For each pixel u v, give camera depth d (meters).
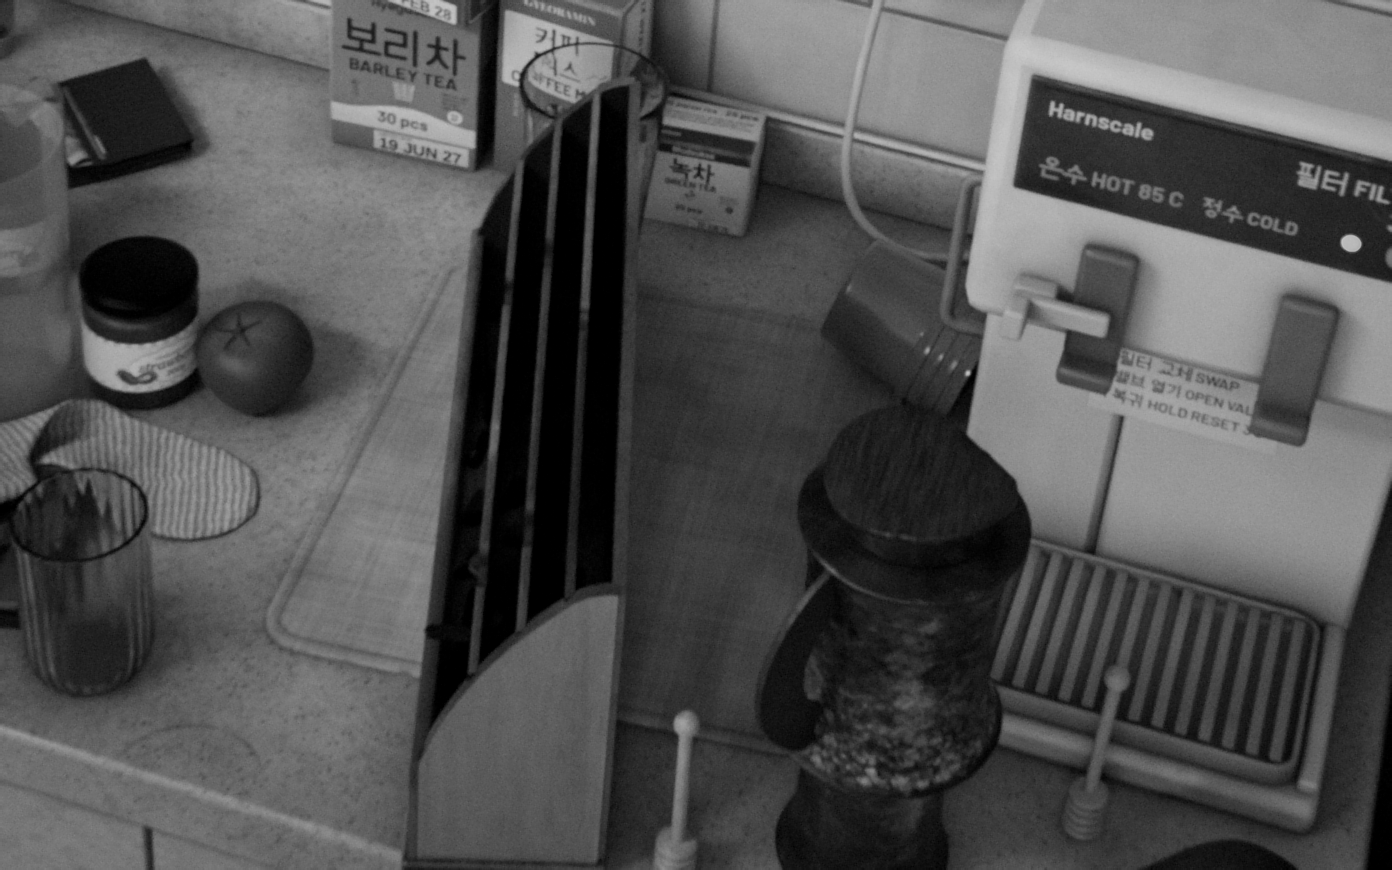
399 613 1.346
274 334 1.448
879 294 1.489
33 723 1.266
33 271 1.525
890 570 1.105
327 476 1.430
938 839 1.238
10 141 1.526
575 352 1.523
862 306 1.489
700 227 1.649
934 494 1.113
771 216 1.671
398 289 1.571
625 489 1.173
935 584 1.101
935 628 1.110
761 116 1.652
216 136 1.683
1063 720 1.297
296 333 1.455
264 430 1.456
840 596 1.112
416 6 1.600
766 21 1.645
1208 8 1.160
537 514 1.392
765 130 1.656
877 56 1.635
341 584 1.359
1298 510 1.340
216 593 1.350
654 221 1.654
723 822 1.258
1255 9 1.163
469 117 1.654
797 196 1.692
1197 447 1.338
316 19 1.736
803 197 1.691
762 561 1.404
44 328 1.509
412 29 1.628
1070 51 1.121
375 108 1.667
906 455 1.134
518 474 1.432
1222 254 1.144
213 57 1.757
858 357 1.504
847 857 1.209
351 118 1.675
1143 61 1.118
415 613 1.347
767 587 1.388
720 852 1.243
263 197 1.634
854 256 1.644
